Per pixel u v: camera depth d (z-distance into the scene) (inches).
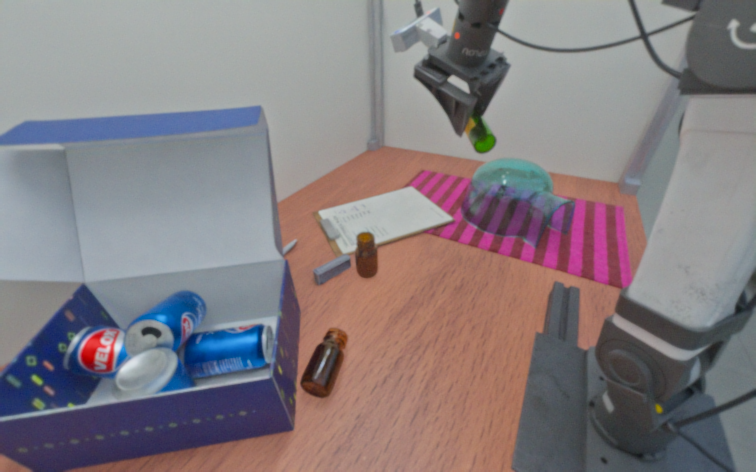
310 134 37.03
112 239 17.55
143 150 17.57
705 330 8.86
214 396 12.63
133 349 14.60
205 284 18.85
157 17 20.85
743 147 7.22
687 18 9.40
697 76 7.15
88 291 17.72
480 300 22.10
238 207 18.26
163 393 12.06
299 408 16.23
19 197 14.90
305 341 19.69
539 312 21.03
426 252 26.91
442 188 36.80
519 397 16.35
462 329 20.07
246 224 18.34
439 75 16.74
